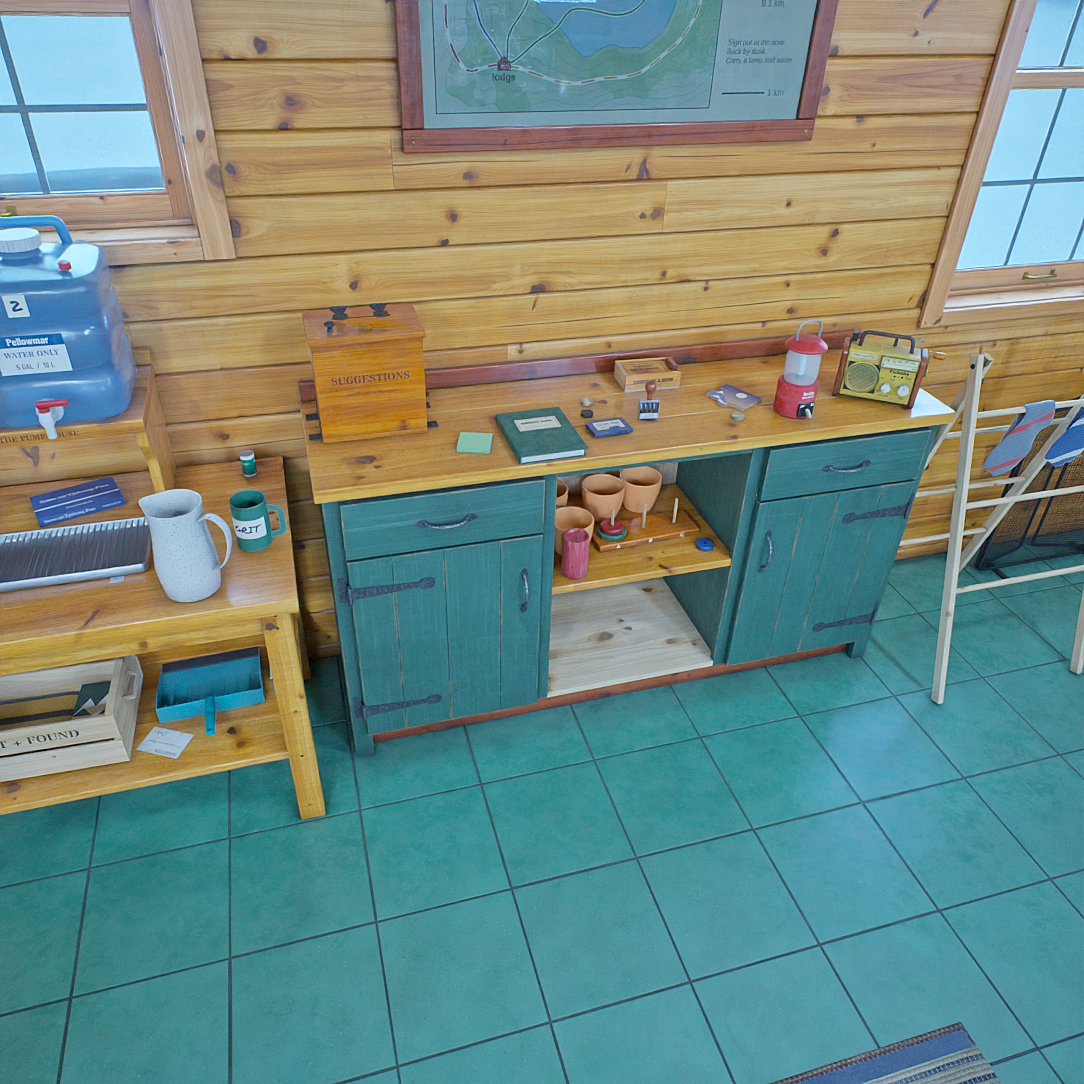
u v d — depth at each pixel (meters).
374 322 1.941
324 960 1.892
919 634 2.830
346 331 1.894
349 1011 1.806
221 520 1.680
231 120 1.805
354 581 2.002
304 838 2.141
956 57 2.171
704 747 2.414
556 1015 1.811
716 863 2.115
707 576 2.531
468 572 2.081
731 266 2.316
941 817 2.244
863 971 1.906
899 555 3.158
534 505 2.025
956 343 2.680
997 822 2.237
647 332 2.361
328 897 2.014
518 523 2.041
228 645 2.346
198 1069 1.709
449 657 2.217
